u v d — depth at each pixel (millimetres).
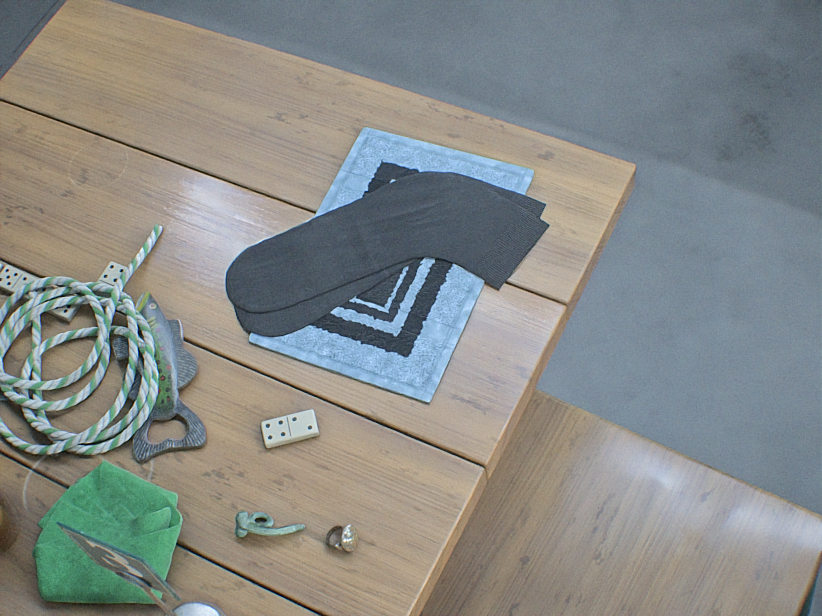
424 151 1178
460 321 1074
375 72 2245
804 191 2008
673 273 1951
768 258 1946
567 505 1282
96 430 1042
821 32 2192
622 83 2171
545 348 1056
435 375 1049
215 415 1055
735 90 2137
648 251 1978
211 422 1052
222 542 992
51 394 1083
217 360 1084
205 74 1269
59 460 1047
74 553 971
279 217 1160
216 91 1255
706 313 1906
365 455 1020
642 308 1923
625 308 1926
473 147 1179
